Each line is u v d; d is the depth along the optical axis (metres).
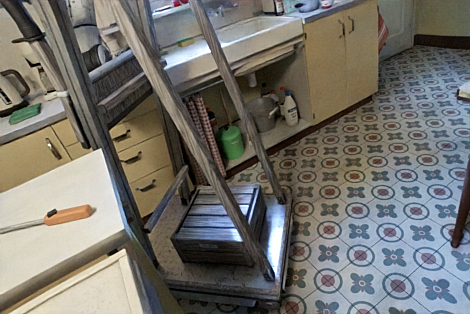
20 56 1.625
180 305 1.328
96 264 0.491
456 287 1.114
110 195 0.614
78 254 0.492
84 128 0.881
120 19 0.660
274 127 2.257
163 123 1.338
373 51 2.186
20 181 1.348
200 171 1.779
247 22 2.095
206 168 0.868
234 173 2.049
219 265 1.255
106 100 0.869
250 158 2.069
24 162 1.327
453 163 1.658
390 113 2.256
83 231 0.536
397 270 1.224
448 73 2.582
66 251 0.500
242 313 1.232
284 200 1.455
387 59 3.163
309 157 2.028
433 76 2.599
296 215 1.615
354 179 1.746
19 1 0.715
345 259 1.329
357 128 2.190
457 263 1.186
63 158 1.408
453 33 2.949
